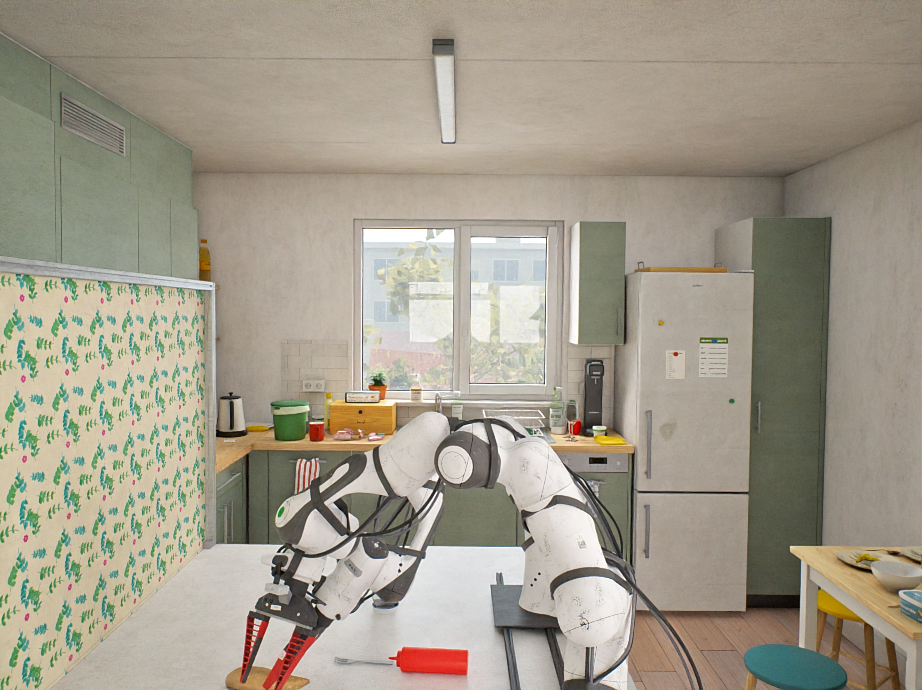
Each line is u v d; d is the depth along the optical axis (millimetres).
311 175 4446
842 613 2863
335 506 1557
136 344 2060
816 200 4039
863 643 3511
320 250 4464
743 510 3859
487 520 3940
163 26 2166
